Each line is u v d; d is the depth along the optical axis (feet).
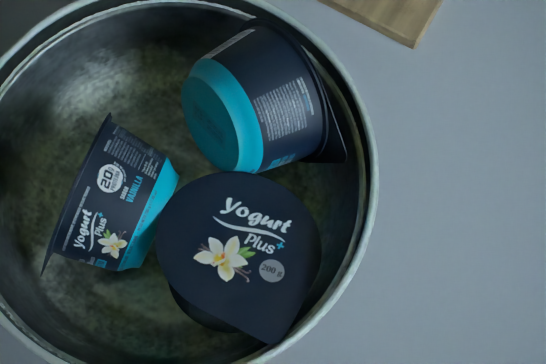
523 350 2.267
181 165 2.412
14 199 2.338
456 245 2.354
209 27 2.373
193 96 2.206
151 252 2.338
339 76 2.220
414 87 2.493
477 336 2.279
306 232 2.153
